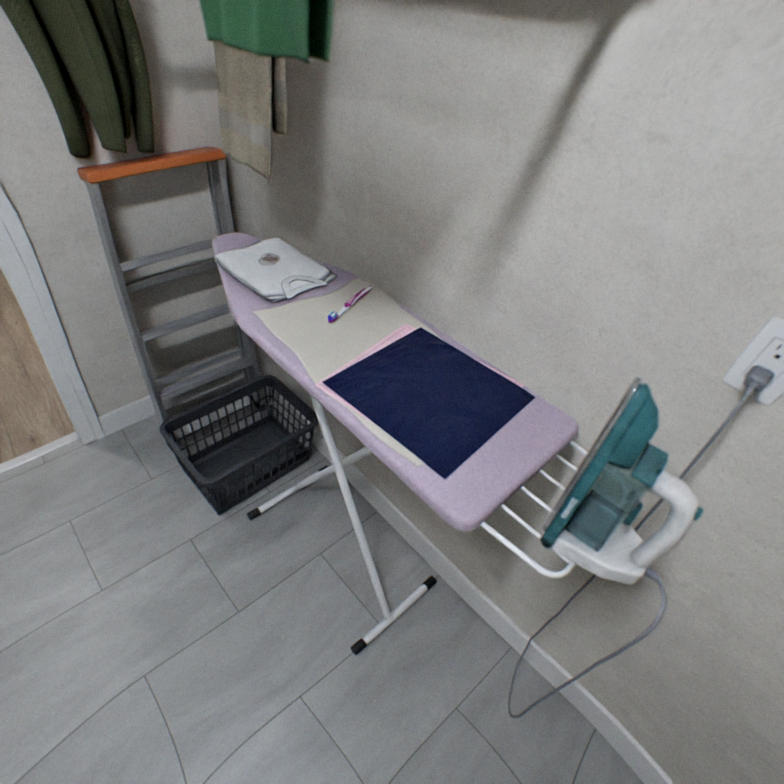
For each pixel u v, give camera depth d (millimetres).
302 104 1096
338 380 820
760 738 866
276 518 1580
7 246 1177
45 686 1138
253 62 803
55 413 1801
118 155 1245
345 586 1432
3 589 1288
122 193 1315
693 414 703
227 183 1534
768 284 563
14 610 1251
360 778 1061
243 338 1761
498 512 1163
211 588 1376
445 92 801
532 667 1300
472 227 881
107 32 1019
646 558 578
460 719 1180
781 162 522
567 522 630
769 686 802
